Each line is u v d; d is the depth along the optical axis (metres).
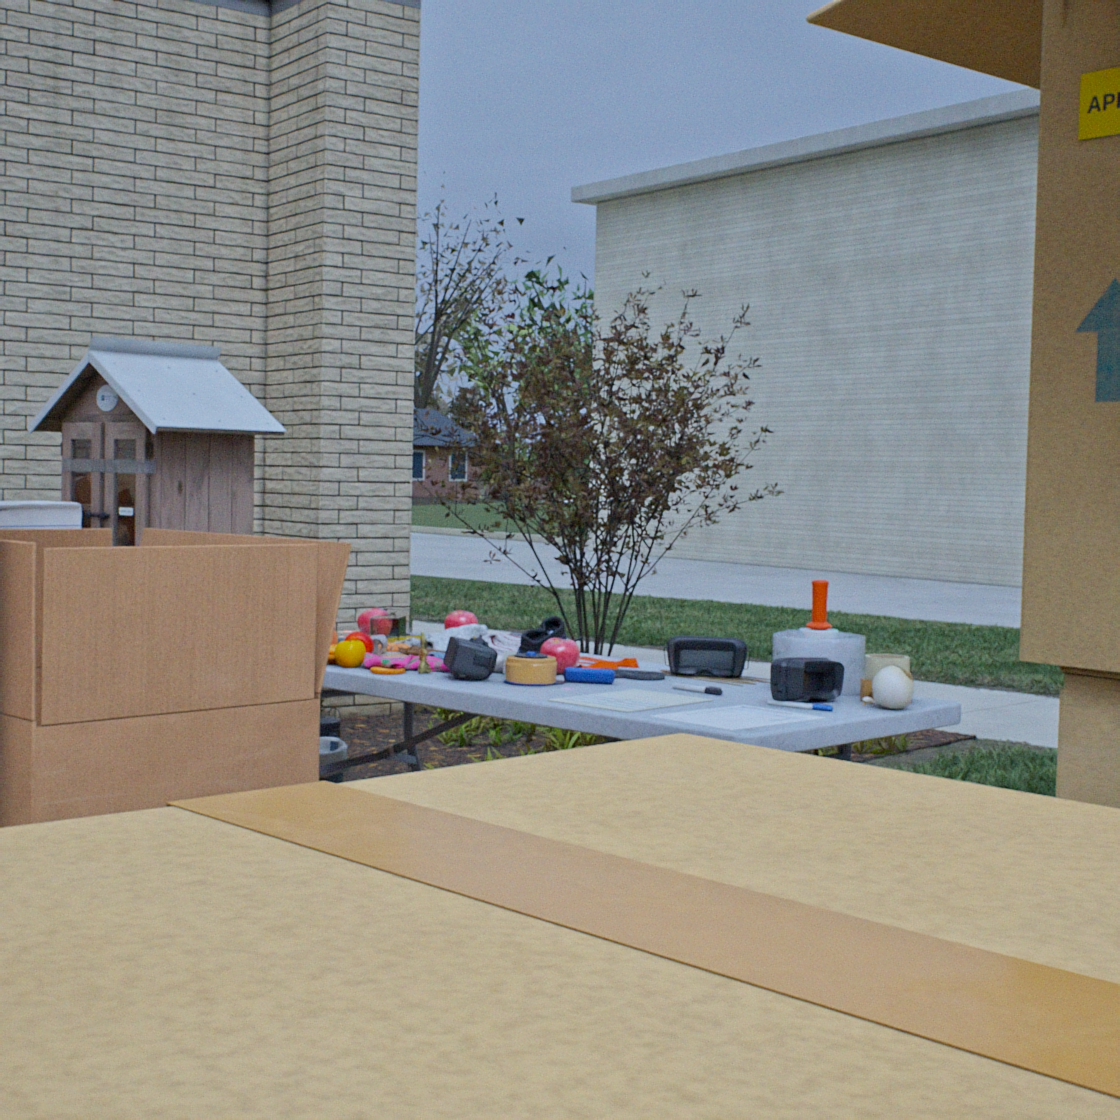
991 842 0.386
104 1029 0.243
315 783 0.440
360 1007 0.257
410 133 7.998
